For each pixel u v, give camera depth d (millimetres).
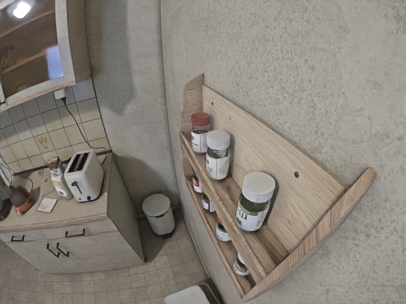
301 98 168
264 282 166
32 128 834
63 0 403
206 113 408
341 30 99
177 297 803
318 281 166
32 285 732
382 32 66
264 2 167
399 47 58
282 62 179
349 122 120
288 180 207
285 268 138
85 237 799
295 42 151
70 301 782
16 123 747
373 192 103
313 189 168
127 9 768
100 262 979
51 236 694
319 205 162
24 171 913
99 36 789
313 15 117
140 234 1512
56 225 652
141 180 1454
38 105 796
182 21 490
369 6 65
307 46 139
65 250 791
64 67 573
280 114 206
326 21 108
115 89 1007
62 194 766
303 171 180
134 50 929
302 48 146
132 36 876
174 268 1248
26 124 796
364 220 111
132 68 984
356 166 119
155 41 949
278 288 265
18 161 860
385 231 88
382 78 81
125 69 969
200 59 418
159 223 1393
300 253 124
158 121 1248
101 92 975
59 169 905
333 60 118
